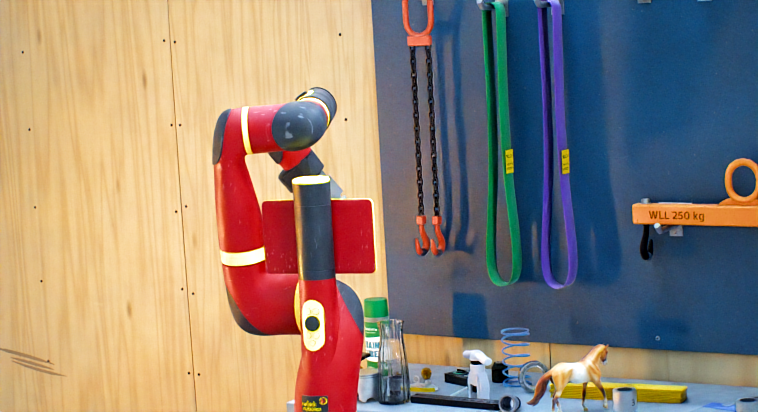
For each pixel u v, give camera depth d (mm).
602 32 4296
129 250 5252
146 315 5251
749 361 4217
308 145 3733
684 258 4260
